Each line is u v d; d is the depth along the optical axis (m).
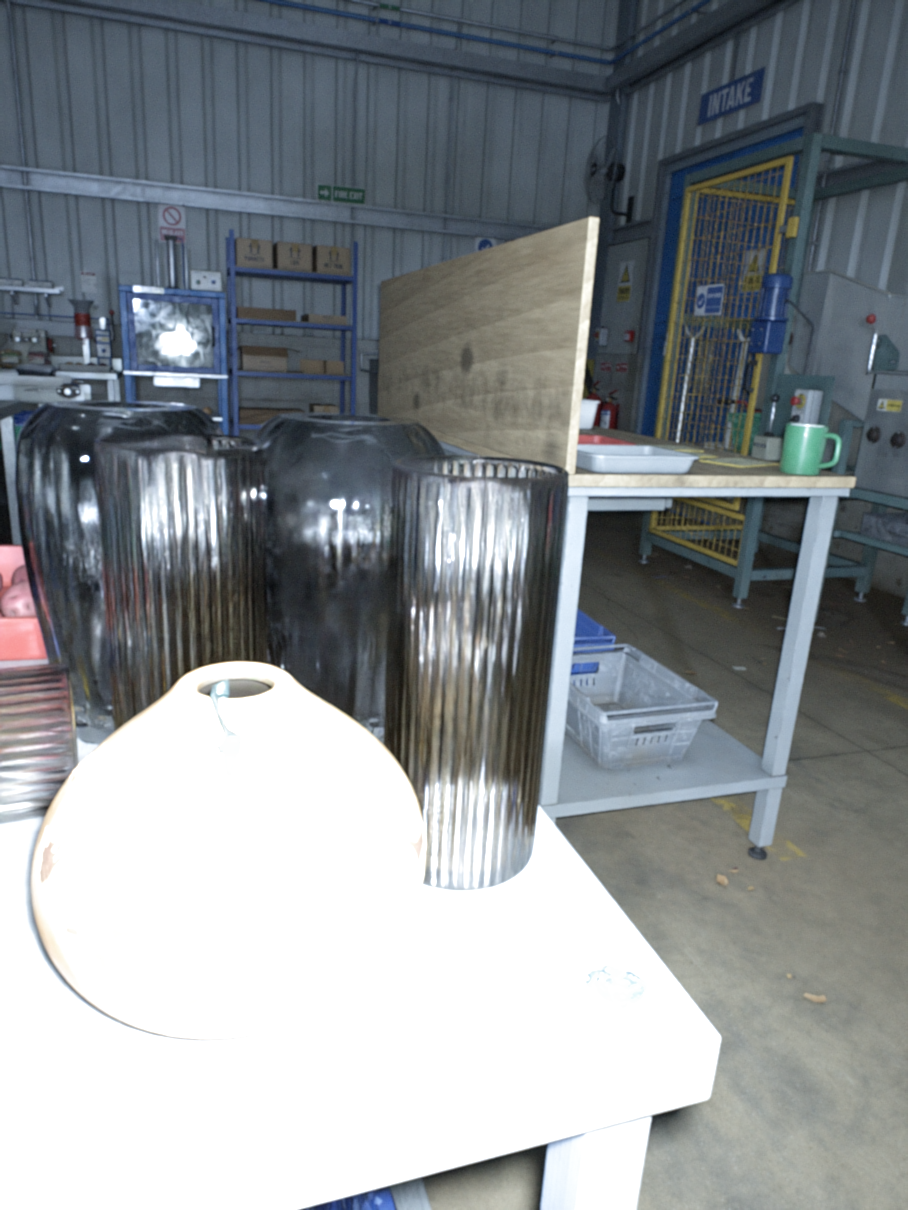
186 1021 0.333
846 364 3.387
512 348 1.651
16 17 5.629
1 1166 0.313
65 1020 0.381
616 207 7.000
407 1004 0.401
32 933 0.435
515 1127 0.366
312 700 0.399
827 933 1.663
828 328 3.421
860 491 3.344
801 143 3.423
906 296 3.241
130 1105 0.340
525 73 6.558
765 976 1.535
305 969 0.337
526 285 1.573
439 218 6.836
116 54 5.839
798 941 1.635
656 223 6.384
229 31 6.002
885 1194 1.135
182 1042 0.372
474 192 6.865
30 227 5.955
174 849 0.324
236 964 0.325
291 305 6.685
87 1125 0.331
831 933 1.664
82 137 5.921
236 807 0.338
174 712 0.367
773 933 1.655
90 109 5.887
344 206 6.585
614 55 6.888
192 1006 0.328
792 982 1.523
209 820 0.334
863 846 1.981
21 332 5.850
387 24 6.198
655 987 0.421
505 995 0.410
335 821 0.355
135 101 5.978
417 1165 0.354
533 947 0.445
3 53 5.643
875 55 4.393
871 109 4.432
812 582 1.709
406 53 6.255
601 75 6.930
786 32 5.014
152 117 6.016
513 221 7.057
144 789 0.346
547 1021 0.396
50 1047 0.366
